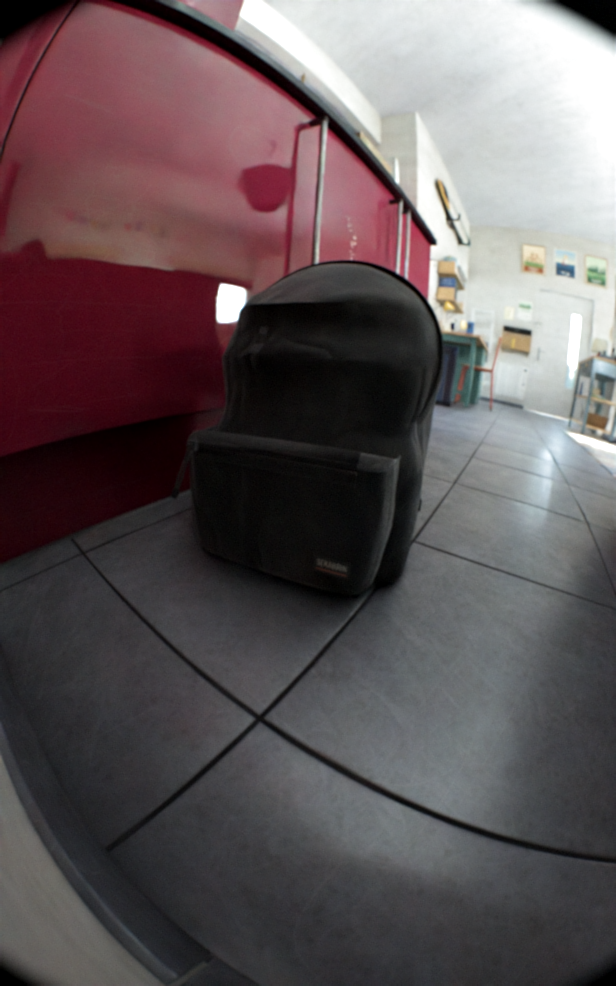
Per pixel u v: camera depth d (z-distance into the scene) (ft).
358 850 0.381
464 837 0.377
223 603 1.044
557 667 0.766
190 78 0.584
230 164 1.064
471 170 7.780
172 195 0.948
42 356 0.841
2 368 0.727
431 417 1.200
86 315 0.922
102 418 1.136
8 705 0.420
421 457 1.127
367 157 1.785
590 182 5.253
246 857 0.359
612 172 4.023
